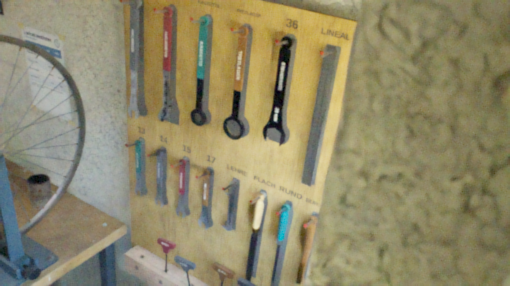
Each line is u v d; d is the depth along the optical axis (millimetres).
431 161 207
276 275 1241
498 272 209
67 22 1386
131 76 1223
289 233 1161
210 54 1089
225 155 1182
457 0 178
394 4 191
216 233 1311
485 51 179
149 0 1130
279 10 951
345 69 920
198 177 1184
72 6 1348
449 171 204
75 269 1937
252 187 1172
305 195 1090
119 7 1247
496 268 208
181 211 1329
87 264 1863
